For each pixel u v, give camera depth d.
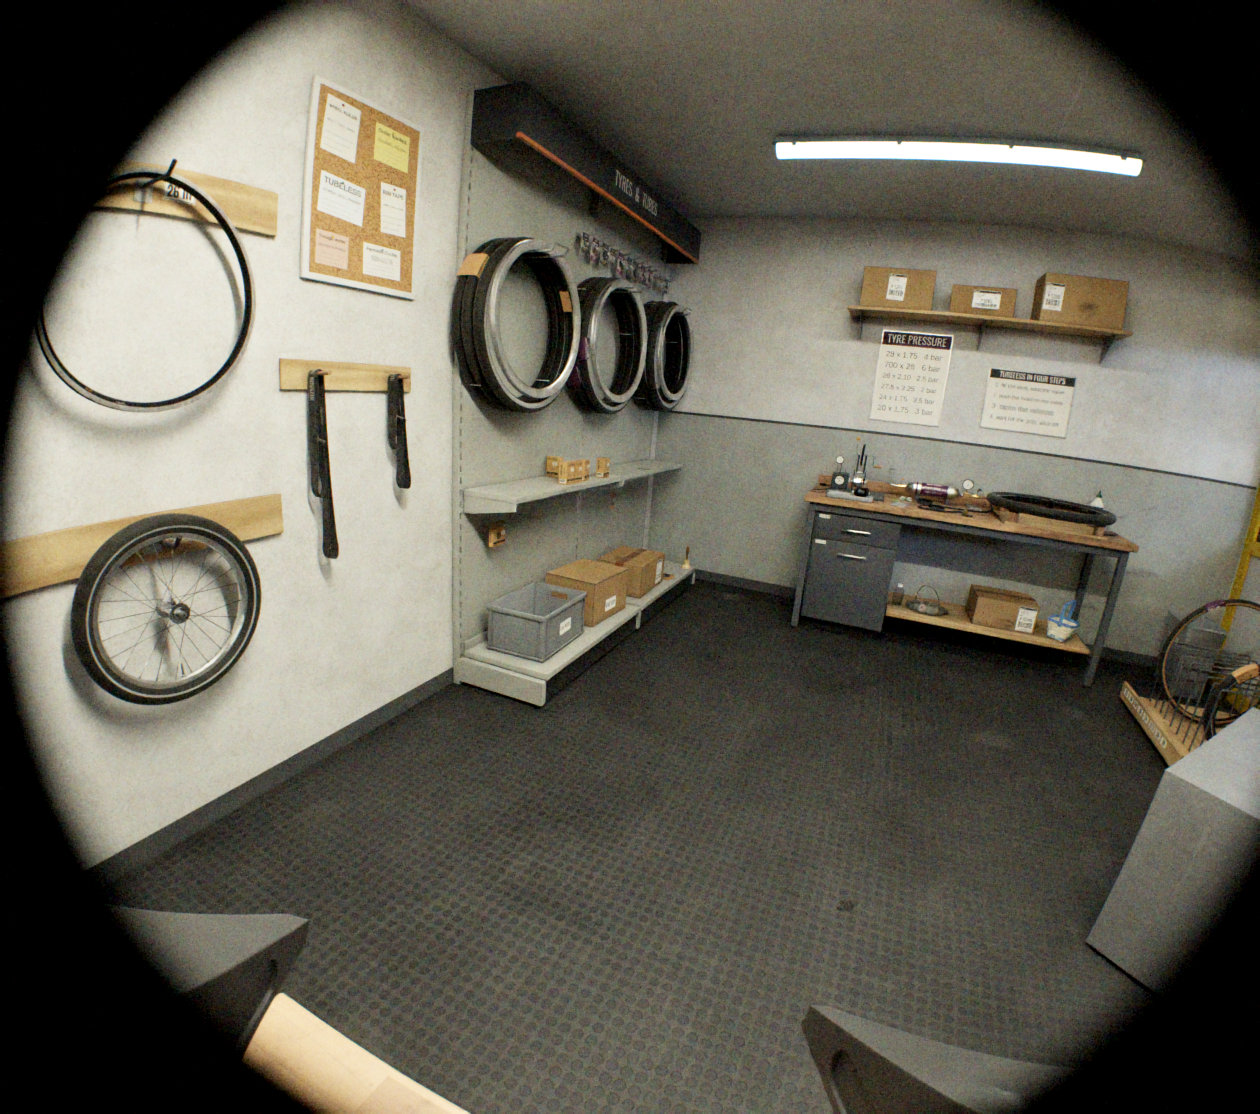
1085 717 2.762
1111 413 3.270
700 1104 1.028
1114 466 3.321
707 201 3.557
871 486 3.859
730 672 2.974
